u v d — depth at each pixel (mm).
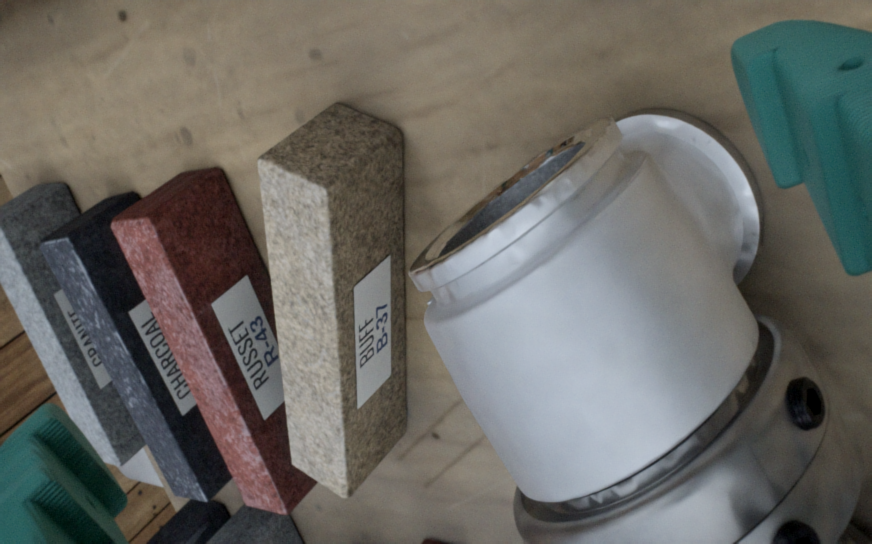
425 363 350
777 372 196
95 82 396
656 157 222
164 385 419
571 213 191
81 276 398
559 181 188
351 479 348
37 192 452
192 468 427
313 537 473
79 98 410
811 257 235
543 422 194
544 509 218
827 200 66
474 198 295
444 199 303
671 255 192
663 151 227
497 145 279
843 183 65
